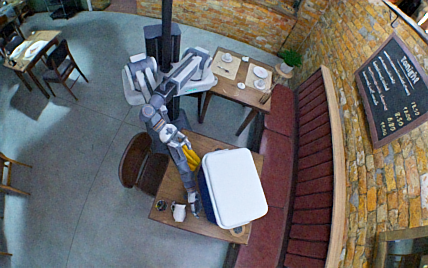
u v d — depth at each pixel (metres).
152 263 1.431
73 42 2.425
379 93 0.924
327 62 1.837
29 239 1.100
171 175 1.140
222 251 1.620
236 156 0.877
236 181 0.822
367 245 0.707
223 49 1.806
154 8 2.882
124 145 1.890
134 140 1.095
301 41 2.753
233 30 3.018
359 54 1.254
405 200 0.563
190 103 2.308
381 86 0.907
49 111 1.817
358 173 1.036
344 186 1.075
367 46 1.125
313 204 1.234
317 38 2.206
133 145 1.100
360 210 0.892
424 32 0.374
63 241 1.265
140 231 1.548
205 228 1.037
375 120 0.937
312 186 1.325
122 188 1.690
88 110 1.963
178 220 0.971
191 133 1.300
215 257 1.580
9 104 1.648
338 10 1.636
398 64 0.726
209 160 0.840
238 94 1.555
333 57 1.711
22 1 1.965
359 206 0.913
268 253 1.278
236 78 1.640
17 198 1.238
